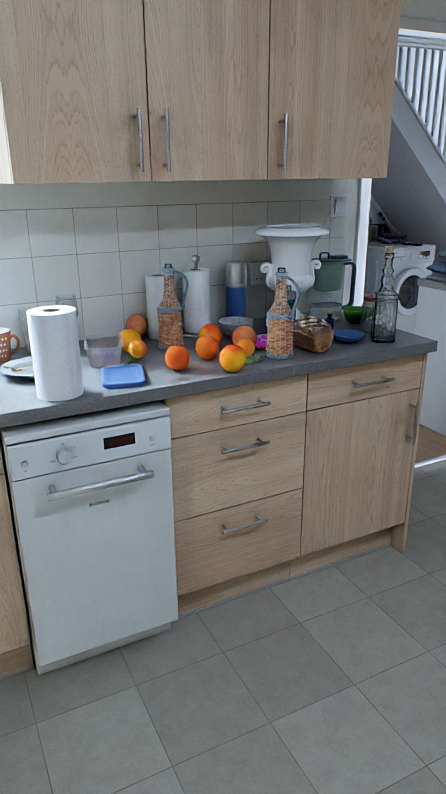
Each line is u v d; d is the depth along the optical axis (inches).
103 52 63.31
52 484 62.67
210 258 89.67
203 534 76.64
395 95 182.30
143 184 82.04
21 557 66.07
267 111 73.44
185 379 68.02
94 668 74.37
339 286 93.26
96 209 80.07
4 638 68.43
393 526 96.66
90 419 63.26
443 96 190.76
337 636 79.07
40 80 61.52
